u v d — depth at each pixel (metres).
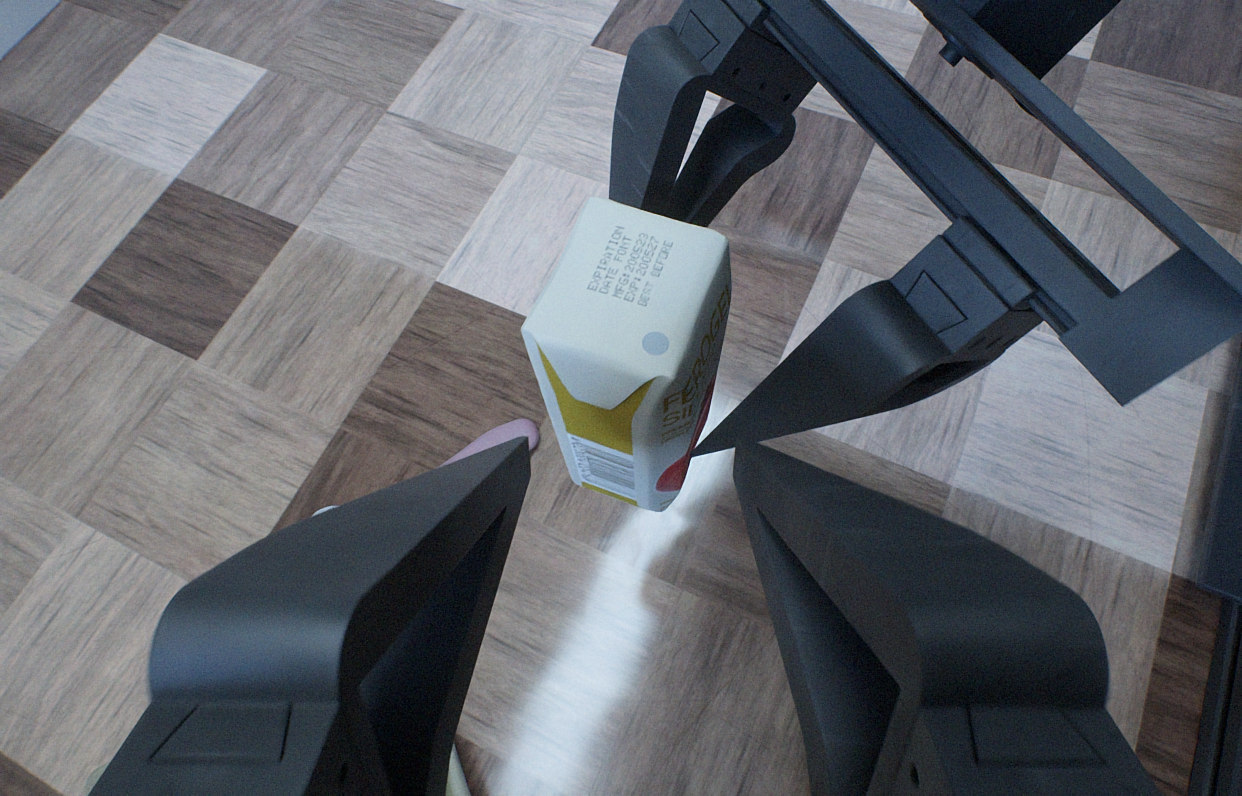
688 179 0.197
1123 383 0.114
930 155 0.130
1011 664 0.070
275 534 0.088
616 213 0.155
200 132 0.545
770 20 0.153
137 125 0.553
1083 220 0.459
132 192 0.526
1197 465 0.393
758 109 0.177
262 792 0.062
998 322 0.127
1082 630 0.071
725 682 0.368
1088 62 0.509
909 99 0.132
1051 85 0.503
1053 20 0.124
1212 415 0.403
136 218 0.517
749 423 0.169
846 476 0.405
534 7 0.572
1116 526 0.384
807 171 0.490
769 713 0.361
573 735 0.363
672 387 0.143
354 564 0.081
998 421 0.411
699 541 0.397
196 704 0.070
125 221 0.516
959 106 0.502
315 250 0.494
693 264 0.150
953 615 0.071
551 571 0.396
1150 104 0.490
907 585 0.077
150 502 0.430
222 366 0.463
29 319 0.489
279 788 0.063
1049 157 0.480
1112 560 0.377
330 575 0.077
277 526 0.418
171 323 0.479
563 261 0.152
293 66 0.565
